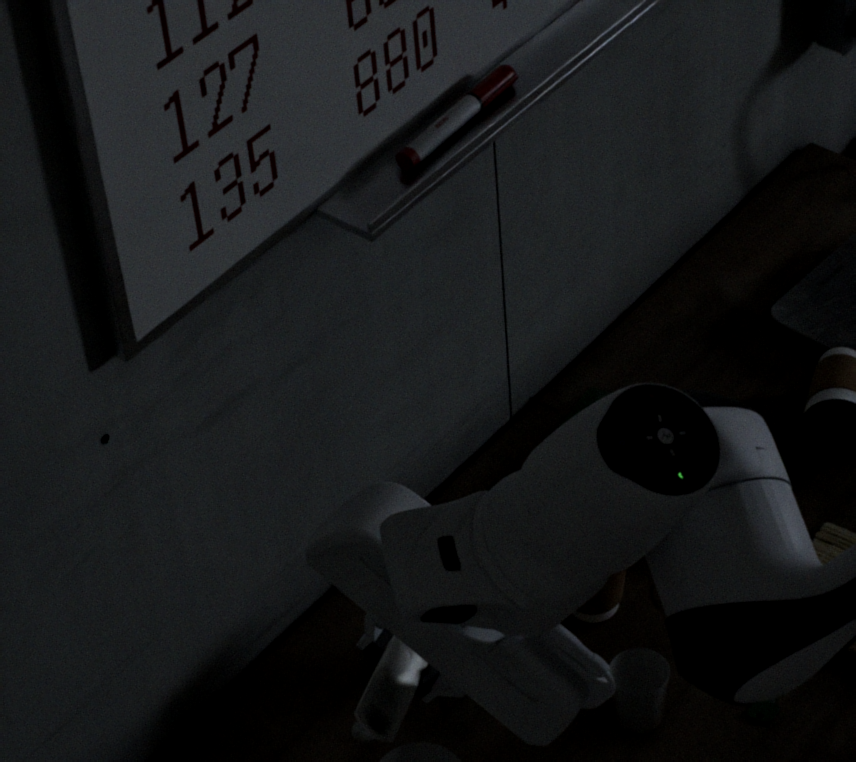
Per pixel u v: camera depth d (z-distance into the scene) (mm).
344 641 1876
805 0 2214
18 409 1502
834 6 2196
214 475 1720
